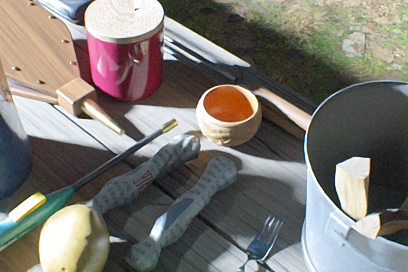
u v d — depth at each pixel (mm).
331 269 660
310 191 633
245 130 808
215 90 851
